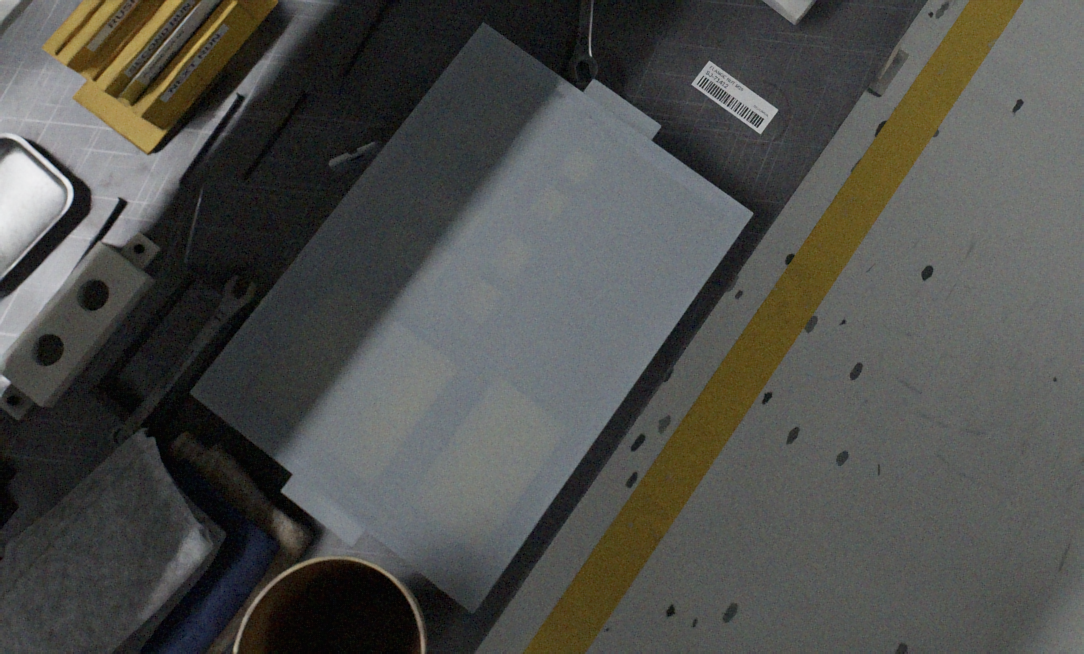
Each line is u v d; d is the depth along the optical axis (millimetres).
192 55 1350
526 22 1436
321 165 1386
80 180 1374
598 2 1444
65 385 1309
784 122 1415
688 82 1424
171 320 1339
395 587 1243
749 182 1397
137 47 1322
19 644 1208
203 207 1371
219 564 1246
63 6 1423
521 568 1287
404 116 1403
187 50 1352
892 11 1453
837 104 1422
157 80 1342
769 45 1438
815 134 1413
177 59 1349
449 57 1422
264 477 1302
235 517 1252
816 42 1440
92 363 1326
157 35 1332
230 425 1314
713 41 1437
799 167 1403
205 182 1378
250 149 1389
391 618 1267
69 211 1365
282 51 1418
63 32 1295
